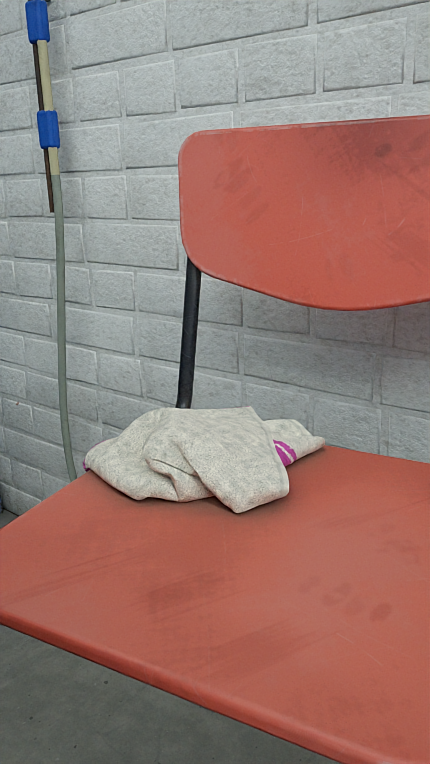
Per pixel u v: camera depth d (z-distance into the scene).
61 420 1.178
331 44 0.723
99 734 0.878
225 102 0.831
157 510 0.558
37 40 0.955
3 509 1.498
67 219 1.089
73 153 1.031
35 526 0.538
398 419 0.795
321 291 0.658
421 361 0.758
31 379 1.282
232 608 0.428
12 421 1.370
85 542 0.512
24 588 0.455
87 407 1.192
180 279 0.962
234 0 0.783
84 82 0.975
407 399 0.780
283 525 0.528
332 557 0.482
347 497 0.572
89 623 0.417
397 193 0.610
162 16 0.854
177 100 0.879
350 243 0.637
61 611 0.430
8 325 1.283
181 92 0.867
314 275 0.659
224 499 0.545
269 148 0.665
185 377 0.758
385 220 0.619
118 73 0.932
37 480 1.370
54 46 0.994
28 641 1.062
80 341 1.151
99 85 0.958
